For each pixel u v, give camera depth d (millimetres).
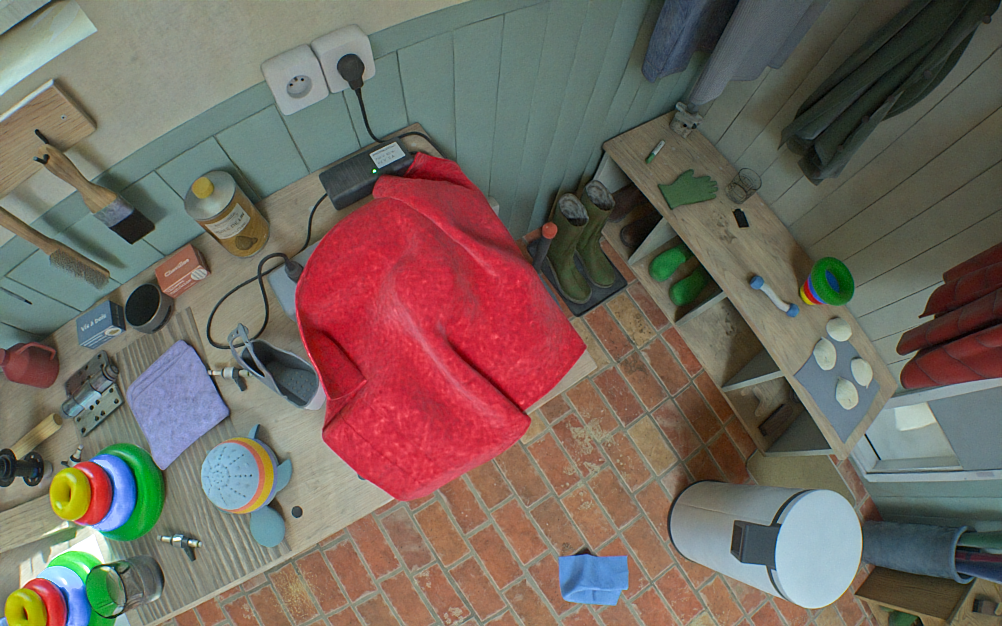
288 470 562
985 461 811
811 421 1295
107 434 573
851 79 705
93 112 417
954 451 920
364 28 573
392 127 789
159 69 435
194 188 550
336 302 621
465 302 591
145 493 505
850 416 1022
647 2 834
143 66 417
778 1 632
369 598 1234
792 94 994
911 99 645
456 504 1356
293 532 544
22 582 465
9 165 363
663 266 1551
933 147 701
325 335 634
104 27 347
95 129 418
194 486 556
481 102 869
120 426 579
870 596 1130
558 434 1448
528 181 1321
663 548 1307
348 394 595
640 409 1483
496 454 620
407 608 1227
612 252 1706
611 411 1481
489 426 602
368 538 1305
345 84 594
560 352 639
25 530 483
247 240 656
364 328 646
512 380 623
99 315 607
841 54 798
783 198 1205
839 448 992
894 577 1112
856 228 1007
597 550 1309
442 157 776
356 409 565
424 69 703
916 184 783
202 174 611
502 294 617
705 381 1523
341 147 756
